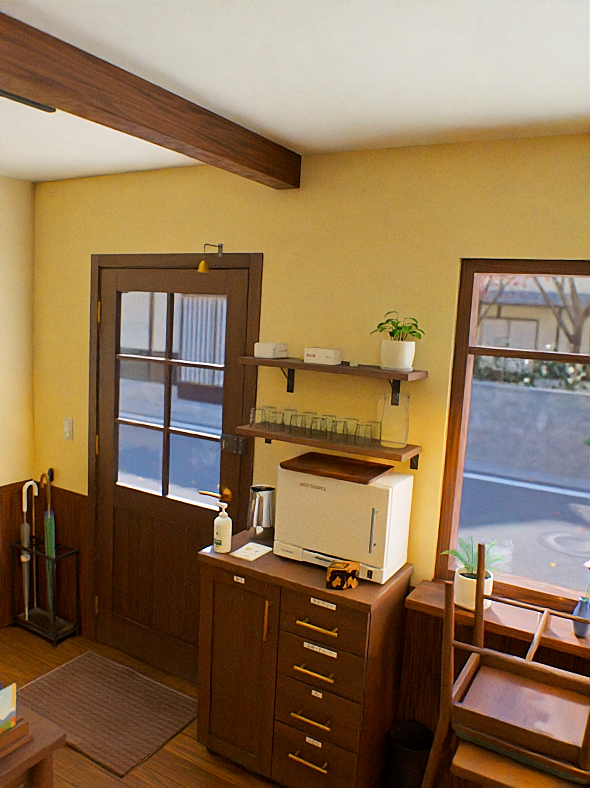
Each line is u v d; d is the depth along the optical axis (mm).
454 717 1640
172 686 2952
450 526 2292
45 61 1410
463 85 1609
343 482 2167
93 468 3187
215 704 2393
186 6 1258
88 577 3282
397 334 2101
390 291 2305
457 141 2122
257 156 2186
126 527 3126
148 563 3068
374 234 2318
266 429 2449
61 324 3242
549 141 1982
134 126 1707
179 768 2406
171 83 1714
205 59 1534
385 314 2323
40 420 3395
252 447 2666
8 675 2939
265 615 2168
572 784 1478
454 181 2150
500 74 1518
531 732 1537
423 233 2223
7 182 3122
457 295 2196
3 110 2010
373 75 1582
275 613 2199
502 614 2066
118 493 3122
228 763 2452
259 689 2276
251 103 1854
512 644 2175
